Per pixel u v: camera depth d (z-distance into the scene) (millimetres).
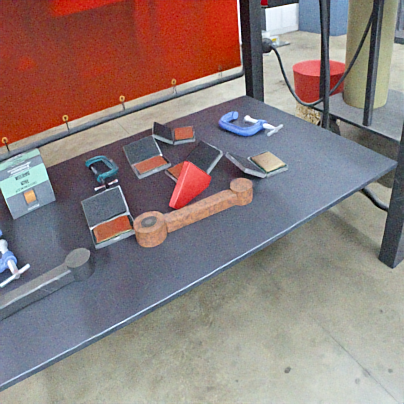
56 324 519
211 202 689
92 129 1959
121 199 737
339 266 918
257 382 694
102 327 507
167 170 848
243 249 608
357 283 863
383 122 1177
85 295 563
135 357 776
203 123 1076
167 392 700
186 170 713
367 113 1140
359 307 804
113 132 1876
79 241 681
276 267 949
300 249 991
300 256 969
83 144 1802
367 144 1432
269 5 1211
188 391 697
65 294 569
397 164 772
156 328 835
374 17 996
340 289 856
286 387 677
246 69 1187
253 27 1097
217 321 832
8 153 1007
